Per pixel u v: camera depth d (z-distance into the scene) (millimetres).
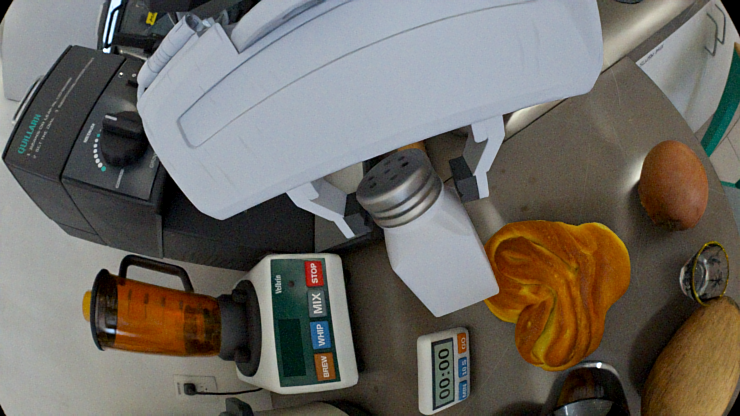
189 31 65
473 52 64
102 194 162
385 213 114
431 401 193
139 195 190
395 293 341
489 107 77
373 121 83
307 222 450
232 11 471
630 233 144
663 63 144
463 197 117
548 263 169
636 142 144
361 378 346
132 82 194
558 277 163
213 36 60
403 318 321
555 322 156
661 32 90
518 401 182
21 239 182
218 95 77
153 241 308
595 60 54
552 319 162
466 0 55
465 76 70
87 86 145
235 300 325
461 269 125
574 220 193
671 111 104
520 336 174
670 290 98
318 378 270
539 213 222
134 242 311
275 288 315
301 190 114
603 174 173
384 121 83
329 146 90
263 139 88
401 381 295
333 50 69
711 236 64
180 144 87
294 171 98
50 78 92
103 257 403
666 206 90
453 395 205
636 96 140
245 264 476
